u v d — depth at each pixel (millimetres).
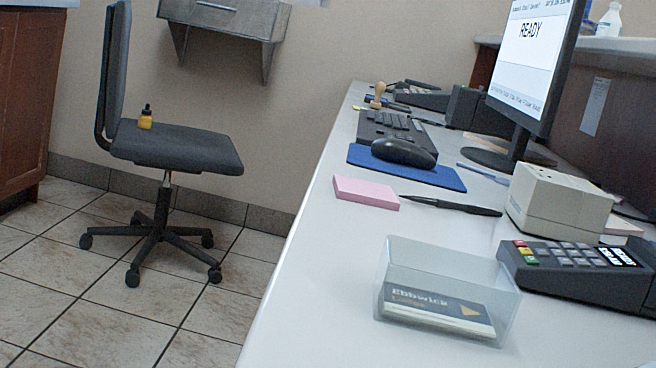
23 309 1613
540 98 1024
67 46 2563
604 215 736
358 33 2473
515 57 1264
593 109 1534
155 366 1548
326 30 2478
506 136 1657
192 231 2283
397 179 879
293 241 537
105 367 1477
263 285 2193
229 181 2672
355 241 577
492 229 739
